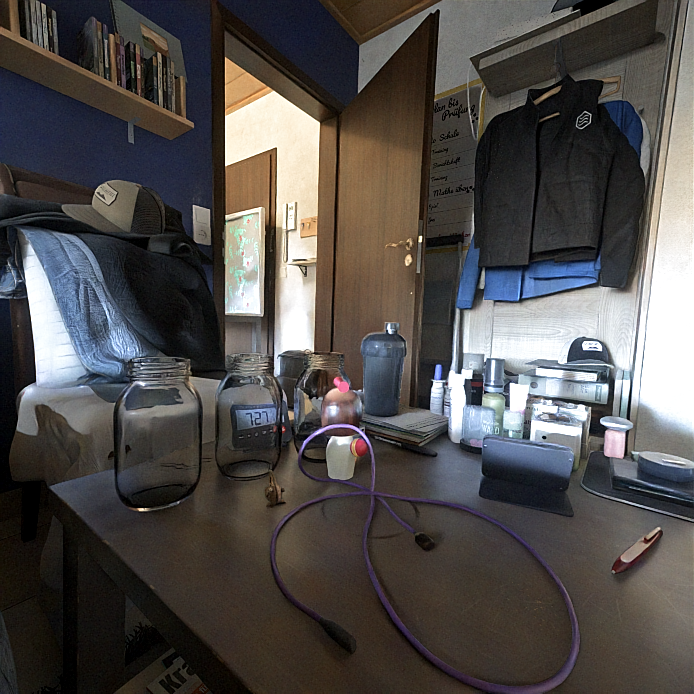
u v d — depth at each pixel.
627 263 1.444
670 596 0.328
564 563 0.363
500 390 0.765
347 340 2.244
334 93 2.268
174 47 1.465
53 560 0.655
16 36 1.010
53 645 0.760
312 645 0.262
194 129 1.585
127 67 1.259
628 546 0.397
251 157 3.114
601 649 0.271
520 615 0.297
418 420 0.759
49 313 0.885
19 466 0.818
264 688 0.232
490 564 0.356
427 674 0.245
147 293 1.031
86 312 0.913
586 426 0.647
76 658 0.473
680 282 1.123
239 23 1.704
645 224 1.585
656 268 1.154
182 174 1.557
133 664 0.568
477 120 1.985
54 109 1.217
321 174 2.419
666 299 1.143
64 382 0.896
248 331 3.222
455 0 2.036
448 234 2.107
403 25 2.228
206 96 1.618
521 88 1.820
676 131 1.117
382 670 0.246
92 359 0.902
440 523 0.423
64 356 0.887
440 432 0.756
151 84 1.314
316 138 2.685
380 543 0.381
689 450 1.129
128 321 0.986
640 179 1.425
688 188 1.106
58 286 0.881
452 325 2.117
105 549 0.371
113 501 0.450
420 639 0.270
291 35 1.969
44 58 1.067
